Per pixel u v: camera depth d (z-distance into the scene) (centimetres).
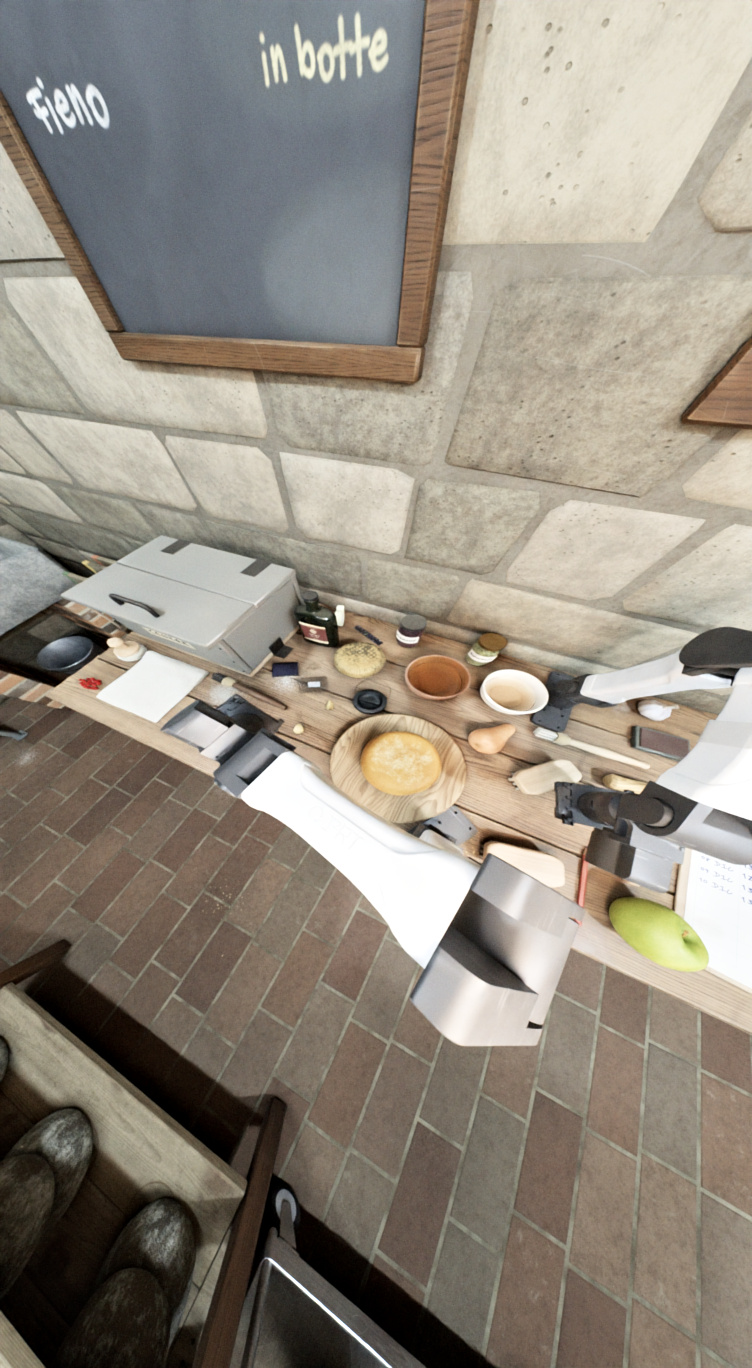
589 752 61.1
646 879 29.2
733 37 16.0
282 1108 84.7
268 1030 94.6
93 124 26.2
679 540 38.3
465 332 29.4
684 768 29.2
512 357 29.4
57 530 117.2
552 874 46.3
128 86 23.8
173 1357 56.6
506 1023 13.8
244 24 20.1
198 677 72.7
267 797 23.5
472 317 28.4
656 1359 65.8
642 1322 68.1
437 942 14.4
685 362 25.8
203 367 41.4
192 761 62.1
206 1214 64.8
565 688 58.0
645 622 51.4
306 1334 61.4
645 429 30.4
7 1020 81.8
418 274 26.2
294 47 20.1
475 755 61.4
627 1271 71.5
